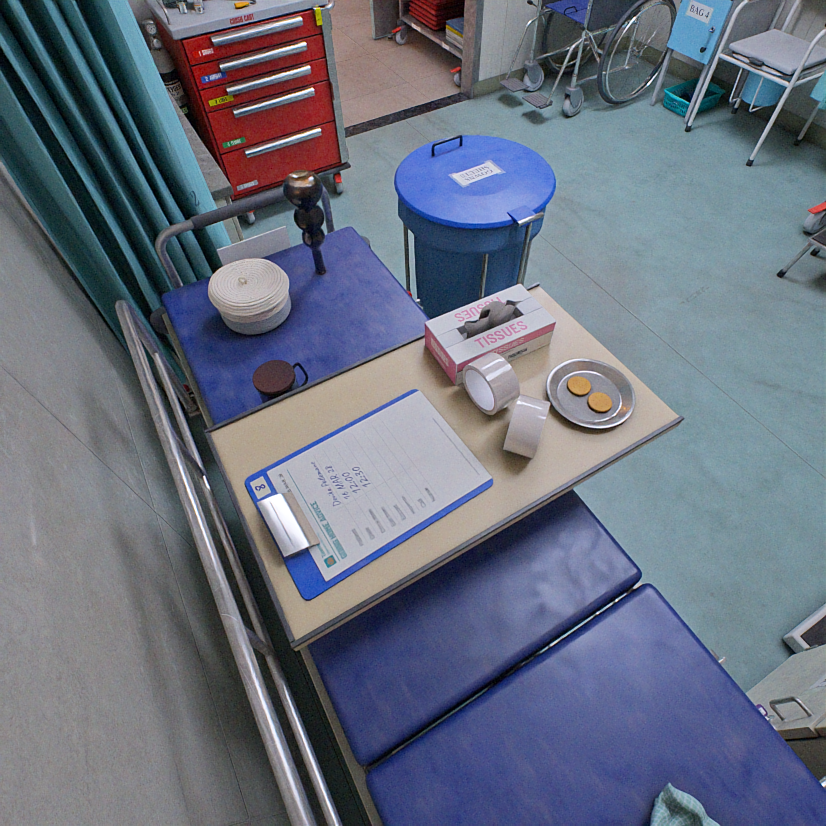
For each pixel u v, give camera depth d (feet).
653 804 2.374
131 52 3.530
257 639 2.280
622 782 2.424
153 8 7.223
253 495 2.667
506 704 2.620
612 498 6.075
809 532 5.774
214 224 4.729
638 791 2.403
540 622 2.840
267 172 8.737
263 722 1.838
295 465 2.757
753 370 7.103
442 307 5.660
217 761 2.589
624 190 9.605
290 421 2.938
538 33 11.506
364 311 4.263
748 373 7.076
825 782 2.591
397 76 12.578
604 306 7.889
